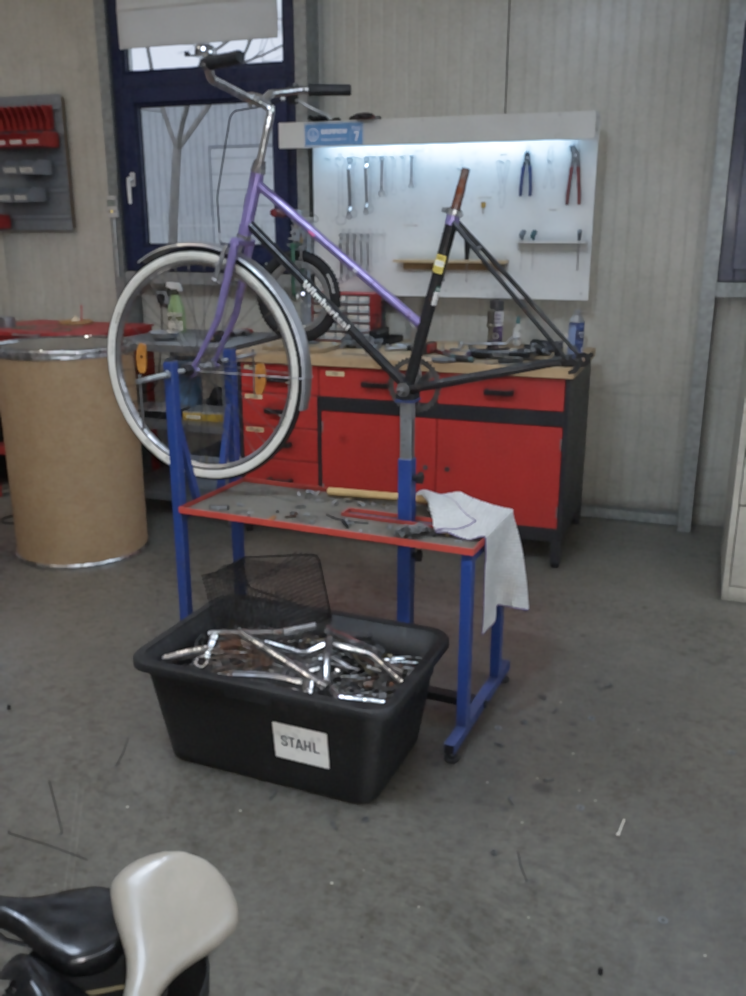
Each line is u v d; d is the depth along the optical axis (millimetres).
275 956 1795
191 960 1311
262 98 2450
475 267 4221
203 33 4419
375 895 1958
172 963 1293
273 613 2432
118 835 2151
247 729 2303
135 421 2882
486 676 2909
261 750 2313
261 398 4076
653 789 2325
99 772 2399
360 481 4021
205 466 2822
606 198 4129
